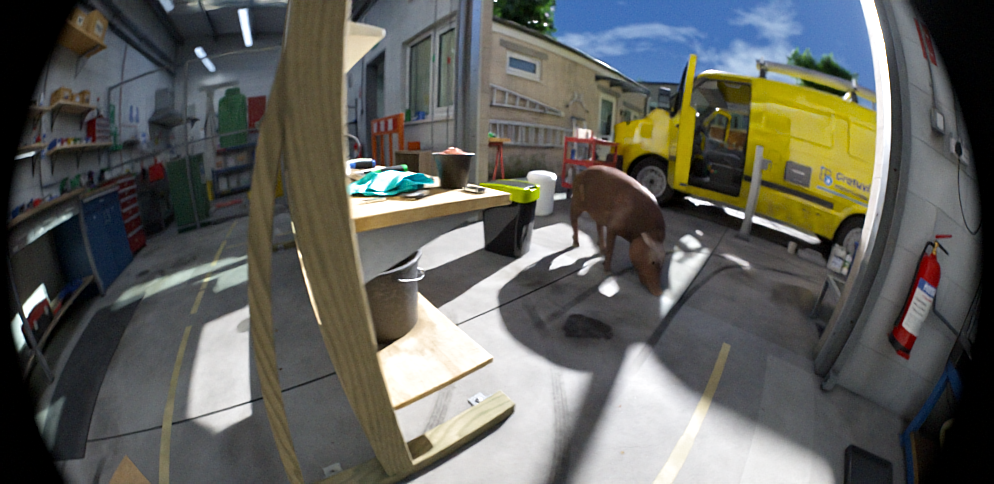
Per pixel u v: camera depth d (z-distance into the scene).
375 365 0.412
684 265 1.794
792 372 0.749
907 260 0.295
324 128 0.269
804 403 0.587
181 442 0.405
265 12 2.945
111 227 1.042
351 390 0.394
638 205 1.393
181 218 2.170
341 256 0.331
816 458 0.368
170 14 1.482
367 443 0.631
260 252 0.270
